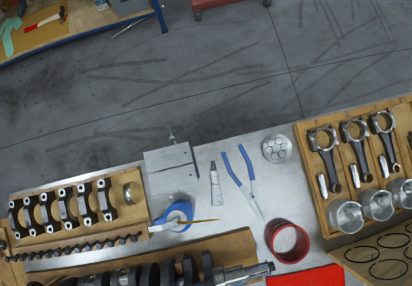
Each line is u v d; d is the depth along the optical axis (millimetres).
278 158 632
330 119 622
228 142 642
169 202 623
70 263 602
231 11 1617
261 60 1566
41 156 1496
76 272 578
